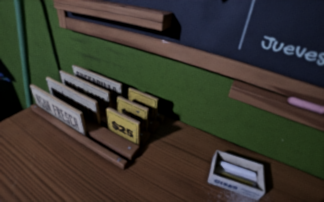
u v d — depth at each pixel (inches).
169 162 14.15
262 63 11.36
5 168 11.90
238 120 15.37
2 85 42.06
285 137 13.98
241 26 10.92
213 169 12.66
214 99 15.52
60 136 14.88
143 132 15.72
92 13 13.94
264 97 10.23
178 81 16.38
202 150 15.48
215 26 11.68
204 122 17.22
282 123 13.57
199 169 13.85
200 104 16.45
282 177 13.74
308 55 9.86
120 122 14.27
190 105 17.03
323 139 12.59
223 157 14.26
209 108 16.20
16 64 31.90
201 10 11.59
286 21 9.62
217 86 14.81
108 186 11.89
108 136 14.86
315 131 12.60
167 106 18.45
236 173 13.64
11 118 15.79
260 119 14.33
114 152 14.33
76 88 18.33
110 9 12.97
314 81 10.33
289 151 14.38
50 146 13.89
